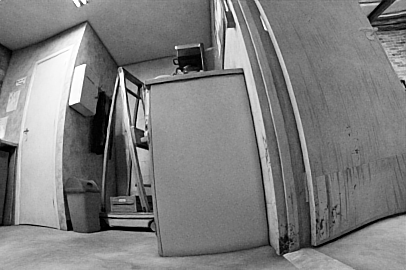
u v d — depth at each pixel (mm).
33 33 1943
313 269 453
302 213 725
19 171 1649
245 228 912
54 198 1562
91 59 2317
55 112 1789
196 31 2758
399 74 3034
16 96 1895
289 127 808
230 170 980
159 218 943
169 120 1053
